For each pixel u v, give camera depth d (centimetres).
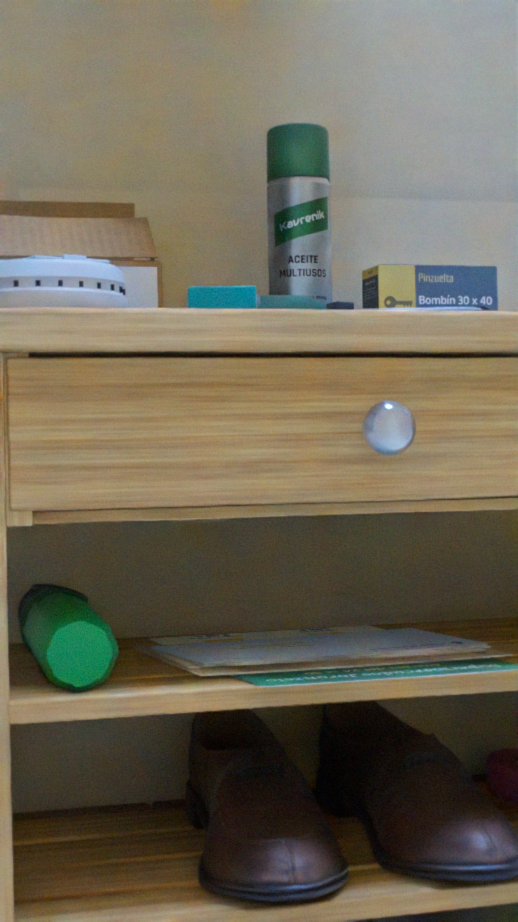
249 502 89.6
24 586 116.5
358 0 124.1
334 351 90.5
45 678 95.0
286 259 113.1
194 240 120.2
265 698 90.3
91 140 118.0
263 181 121.8
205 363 88.9
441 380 93.0
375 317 90.5
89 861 101.8
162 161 119.5
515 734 127.9
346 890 93.7
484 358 93.8
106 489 87.2
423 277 117.0
